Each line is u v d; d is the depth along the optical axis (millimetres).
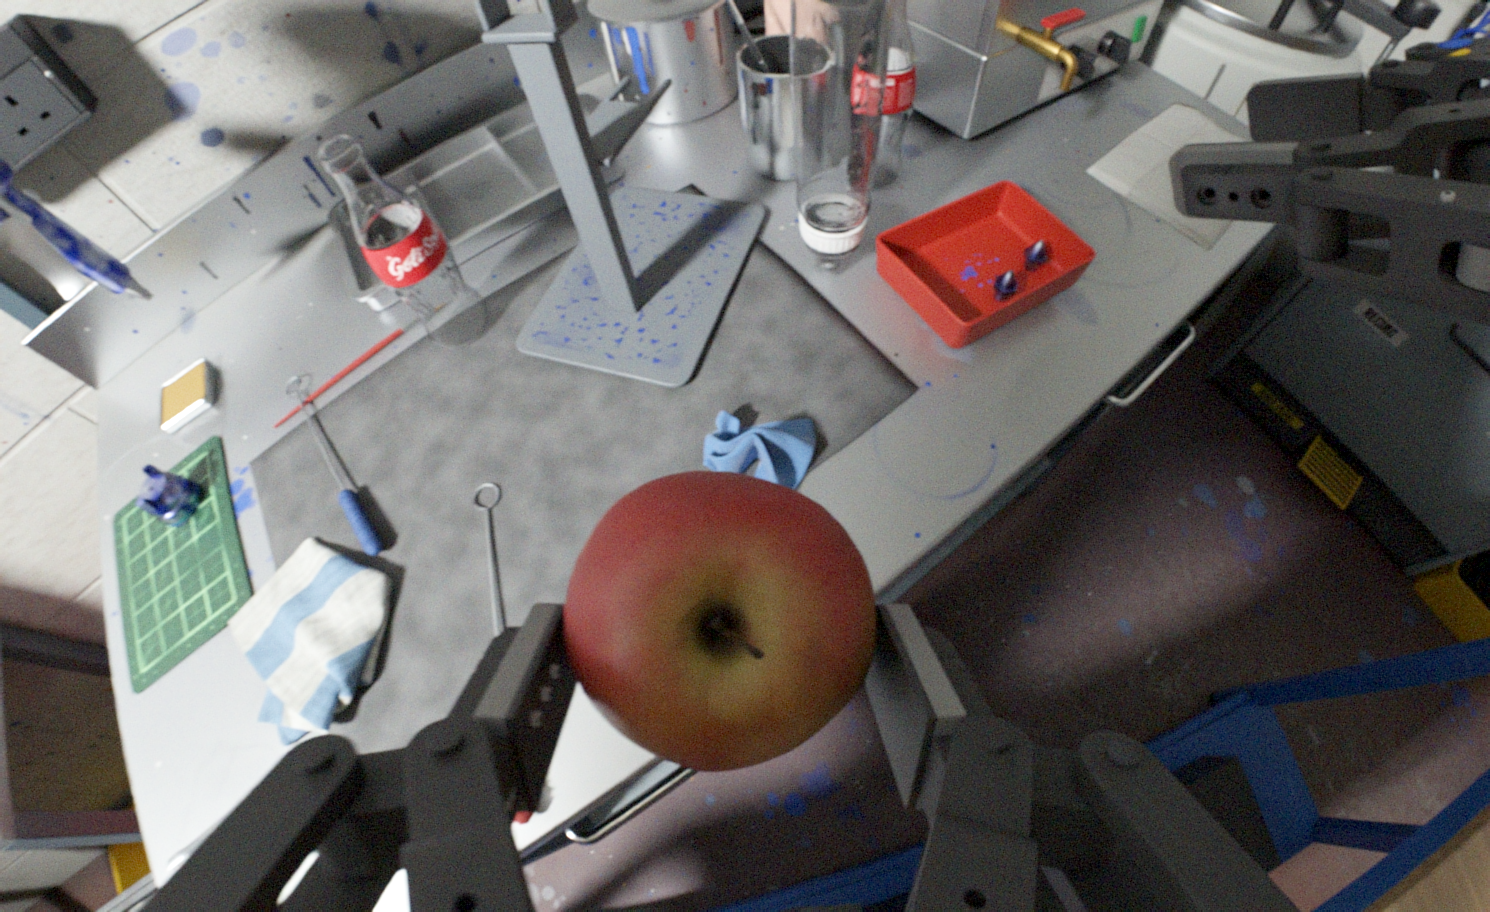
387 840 68
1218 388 1367
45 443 457
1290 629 1081
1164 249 426
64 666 592
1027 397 372
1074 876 73
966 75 430
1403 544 1064
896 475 354
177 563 356
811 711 94
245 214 456
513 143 539
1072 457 1313
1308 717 994
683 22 440
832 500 350
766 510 100
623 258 369
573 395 393
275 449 395
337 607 320
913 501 346
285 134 448
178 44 338
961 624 1167
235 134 418
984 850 55
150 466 351
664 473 362
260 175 442
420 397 404
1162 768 69
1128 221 442
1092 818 70
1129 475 1281
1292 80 141
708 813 1040
